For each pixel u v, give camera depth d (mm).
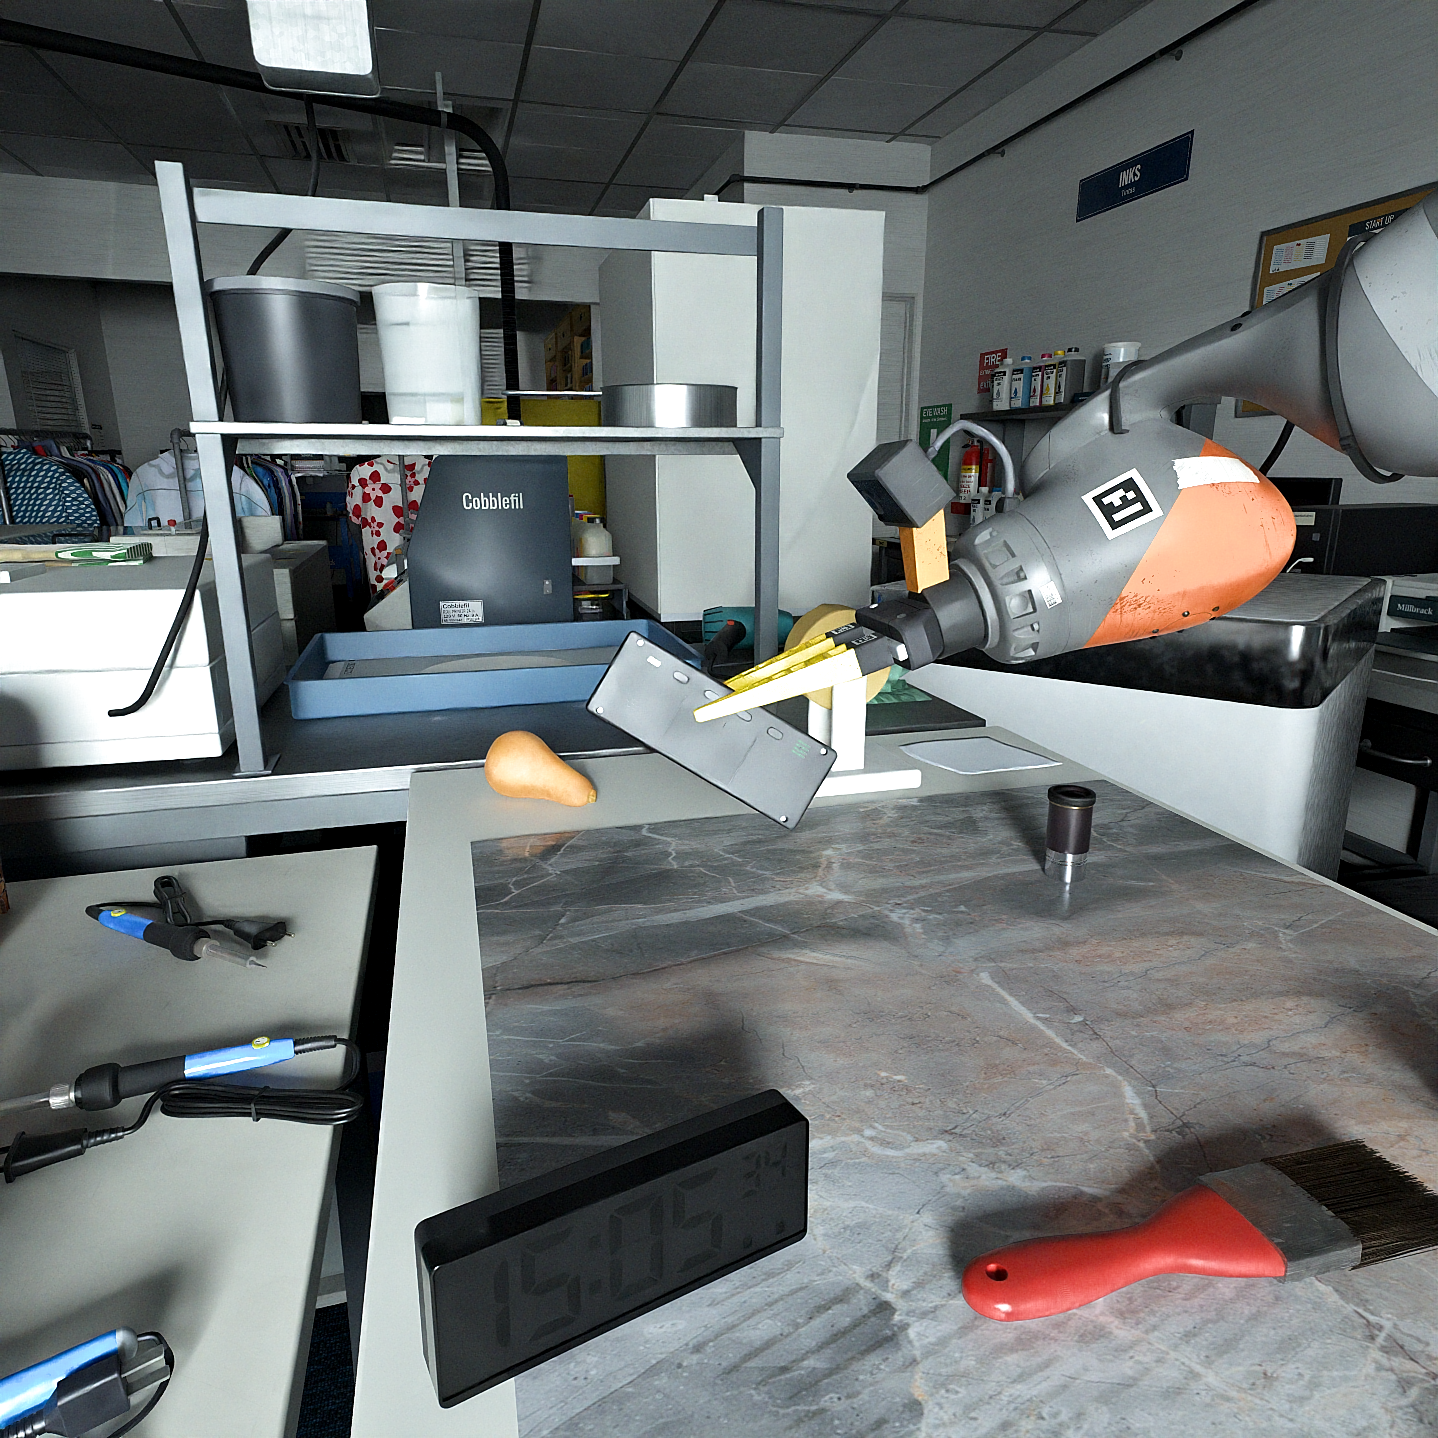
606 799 1008
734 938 709
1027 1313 391
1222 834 910
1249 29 3142
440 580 2634
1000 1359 382
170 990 808
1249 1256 413
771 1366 378
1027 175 4284
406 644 1697
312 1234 554
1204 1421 360
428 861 854
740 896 777
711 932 718
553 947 697
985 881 804
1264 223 3120
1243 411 3221
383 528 5025
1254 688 1480
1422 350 492
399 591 2614
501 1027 600
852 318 2591
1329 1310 406
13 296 6921
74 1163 614
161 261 5939
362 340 9241
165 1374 456
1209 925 729
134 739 1092
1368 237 549
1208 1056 571
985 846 876
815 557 2723
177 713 1095
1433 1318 403
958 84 4255
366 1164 1122
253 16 894
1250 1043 584
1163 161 3511
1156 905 761
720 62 4009
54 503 4496
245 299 1017
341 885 1001
